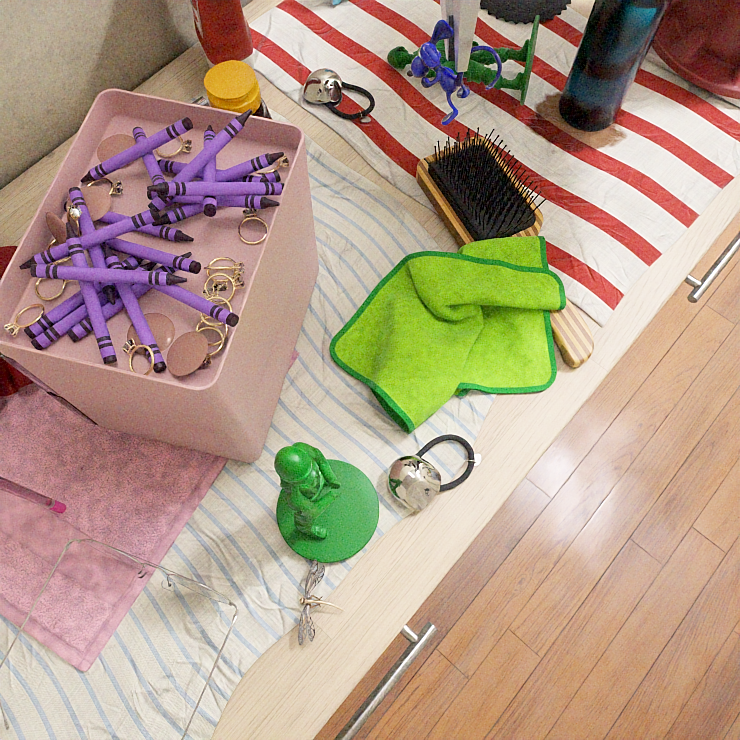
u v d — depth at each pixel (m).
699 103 0.691
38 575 0.509
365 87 0.698
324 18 0.734
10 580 0.507
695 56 0.688
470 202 0.614
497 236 0.604
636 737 1.225
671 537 1.360
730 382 1.489
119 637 0.496
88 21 0.613
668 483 1.402
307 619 0.492
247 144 0.474
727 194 0.650
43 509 0.528
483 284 0.576
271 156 0.431
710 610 1.308
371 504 0.526
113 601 0.502
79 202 0.434
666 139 0.674
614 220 0.637
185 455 0.545
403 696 1.248
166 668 0.488
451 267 0.583
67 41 0.609
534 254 0.594
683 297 1.569
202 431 0.473
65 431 0.552
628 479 1.405
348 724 0.572
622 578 1.330
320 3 0.743
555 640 1.286
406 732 1.226
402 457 0.531
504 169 0.635
